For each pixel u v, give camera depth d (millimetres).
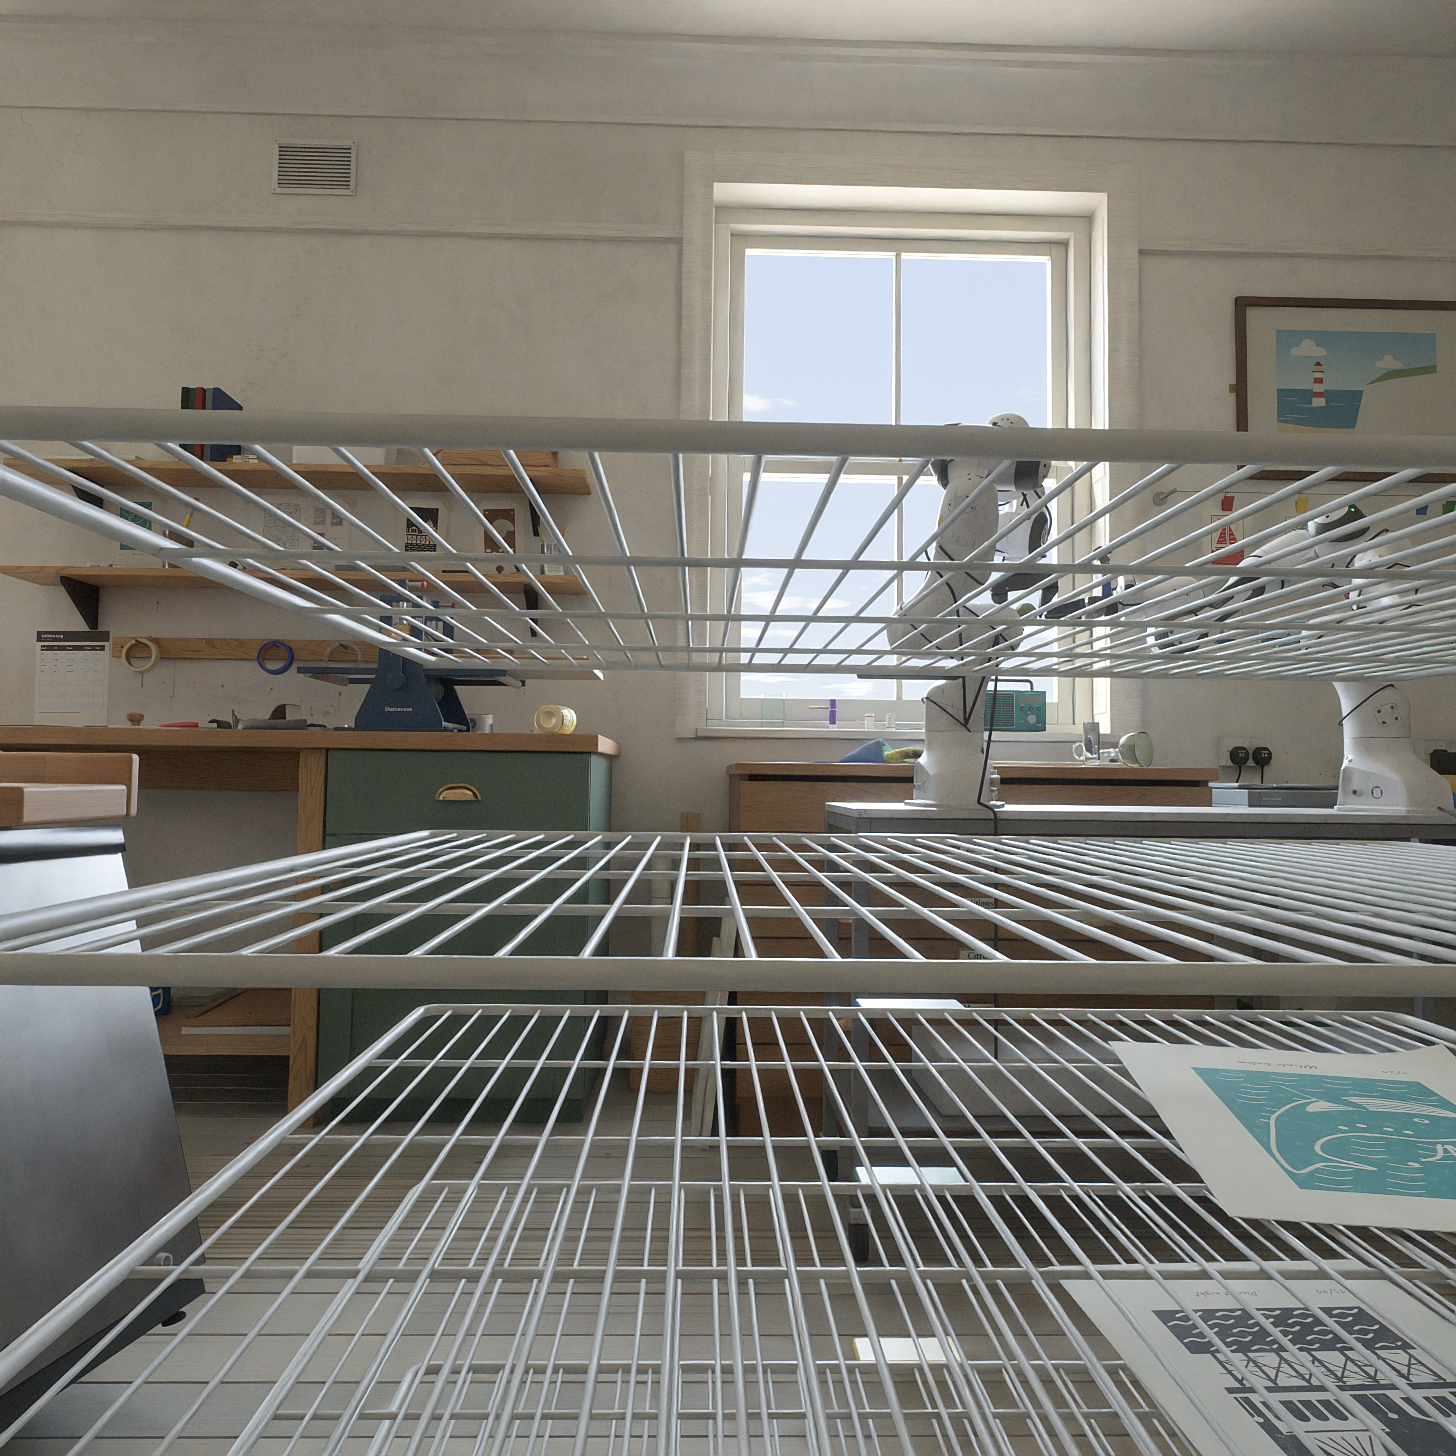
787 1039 2329
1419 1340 247
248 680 3120
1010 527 254
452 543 3157
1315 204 3280
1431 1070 472
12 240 3172
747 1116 2347
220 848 3092
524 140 3228
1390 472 3218
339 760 2437
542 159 3226
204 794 3099
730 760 3143
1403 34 3047
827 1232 1897
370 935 222
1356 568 300
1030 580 2422
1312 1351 416
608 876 386
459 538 3158
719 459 3317
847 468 3340
